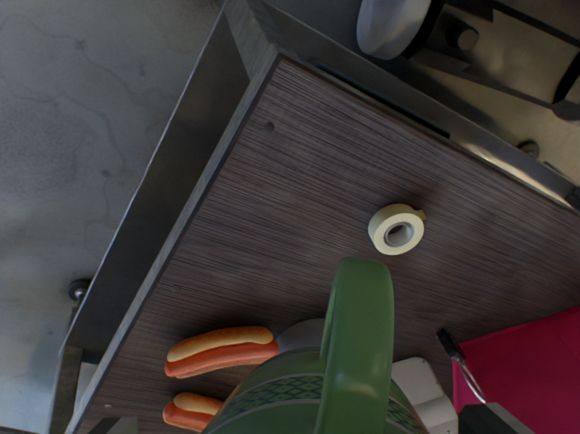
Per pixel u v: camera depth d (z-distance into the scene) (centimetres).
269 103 43.9
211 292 55.1
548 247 61.9
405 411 14.5
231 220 50.1
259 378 16.3
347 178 50.1
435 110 97.0
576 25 97.3
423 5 86.6
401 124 47.8
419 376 65.9
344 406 10.1
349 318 10.9
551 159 137.8
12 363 141.1
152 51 100.9
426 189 52.9
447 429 59.6
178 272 52.6
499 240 59.4
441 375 73.0
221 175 47.0
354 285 11.7
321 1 101.9
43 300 130.7
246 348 56.7
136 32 98.2
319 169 48.8
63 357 109.3
